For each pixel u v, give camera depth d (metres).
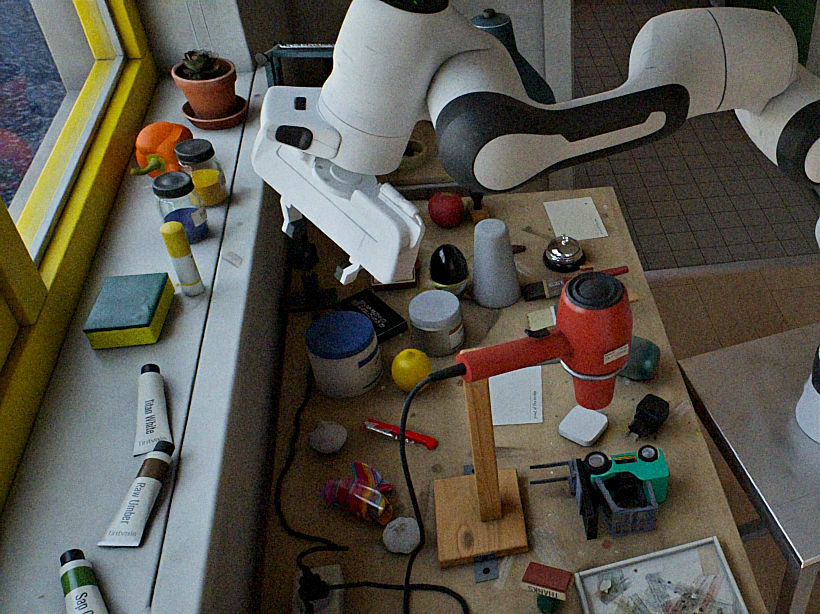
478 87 0.803
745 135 3.760
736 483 2.335
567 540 1.246
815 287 3.014
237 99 1.453
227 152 1.365
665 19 0.927
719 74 0.932
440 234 1.746
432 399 1.417
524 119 0.798
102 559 0.833
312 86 2.152
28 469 0.898
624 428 1.415
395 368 1.376
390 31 0.767
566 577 1.121
